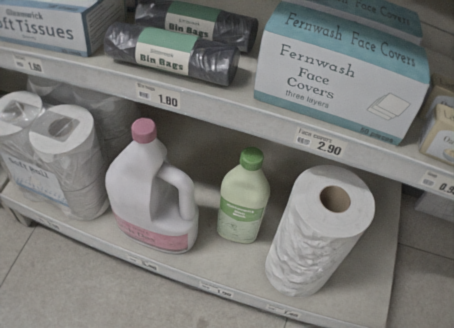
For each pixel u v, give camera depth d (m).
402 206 0.942
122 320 0.727
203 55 0.443
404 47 0.398
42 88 0.641
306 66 0.402
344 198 0.515
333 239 0.469
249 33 0.486
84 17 0.454
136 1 0.567
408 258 0.849
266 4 0.622
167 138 0.844
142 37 0.454
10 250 0.794
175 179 0.546
